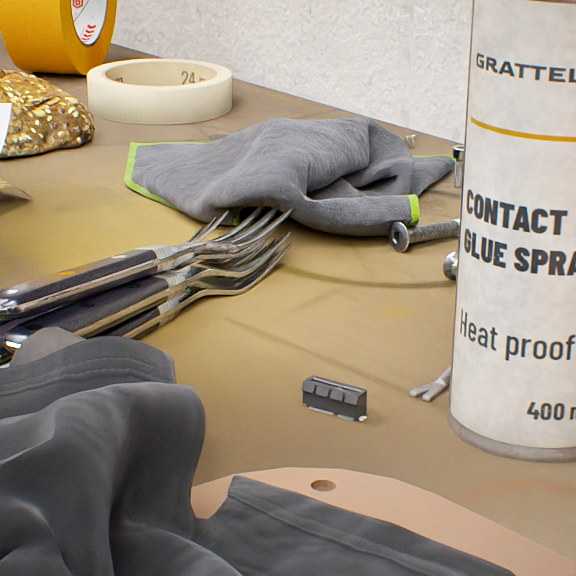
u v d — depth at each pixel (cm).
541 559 46.3
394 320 65.9
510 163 49.8
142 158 89.0
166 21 118.7
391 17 98.7
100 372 51.4
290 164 74.2
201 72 104.2
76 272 60.4
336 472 51.5
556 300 50.9
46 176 86.3
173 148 90.5
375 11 99.7
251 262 70.3
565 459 53.1
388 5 98.6
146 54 119.3
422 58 97.3
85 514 39.2
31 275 70.5
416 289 69.6
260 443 54.2
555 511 49.8
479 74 50.1
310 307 67.2
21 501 38.9
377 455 53.5
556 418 52.5
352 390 56.2
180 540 42.1
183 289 65.4
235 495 48.8
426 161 87.0
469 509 49.9
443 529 47.9
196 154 80.9
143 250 64.3
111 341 52.5
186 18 116.5
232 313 66.4
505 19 48.4
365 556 45.8
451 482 51.6
